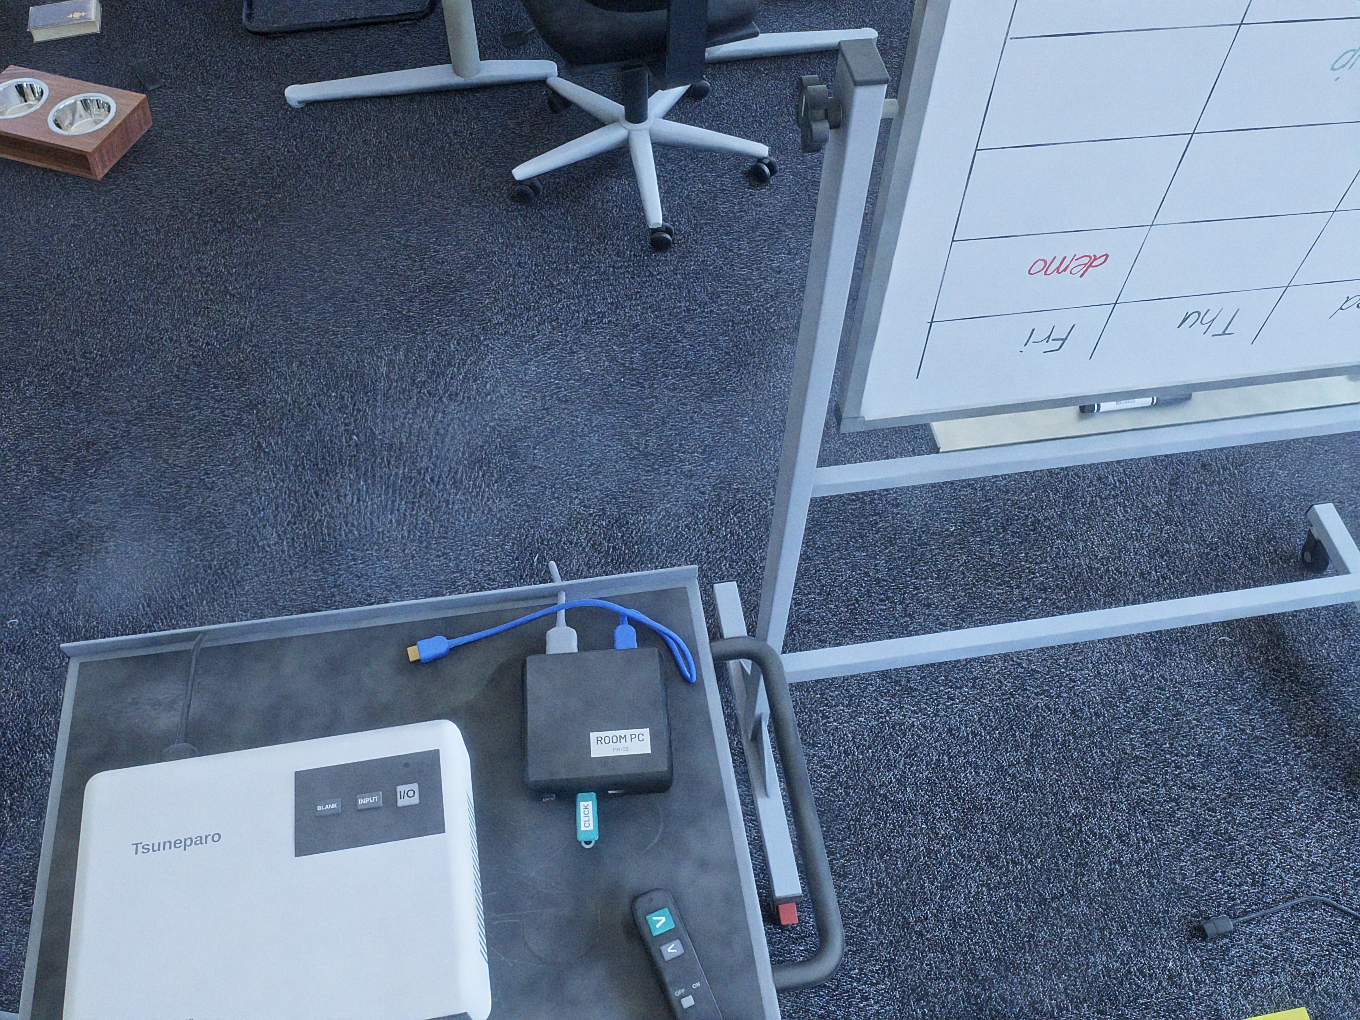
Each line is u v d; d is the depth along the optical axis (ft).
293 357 7.890
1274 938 5.754
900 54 10.026
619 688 3.259
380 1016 2.620
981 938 5.745
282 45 9.974
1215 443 4.311
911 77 2.733
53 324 8.039
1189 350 3.828
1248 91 2.938
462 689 3.420
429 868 2.808
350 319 8.100
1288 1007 5.561
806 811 3.227
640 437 7.537
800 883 5.893
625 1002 2.925
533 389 7.757
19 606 6.736
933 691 6.527
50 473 7.296
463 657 3.481
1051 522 7.206
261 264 8.406
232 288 8.261
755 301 8.261
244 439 7.476
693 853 3.150
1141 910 5.832
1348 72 2.933
